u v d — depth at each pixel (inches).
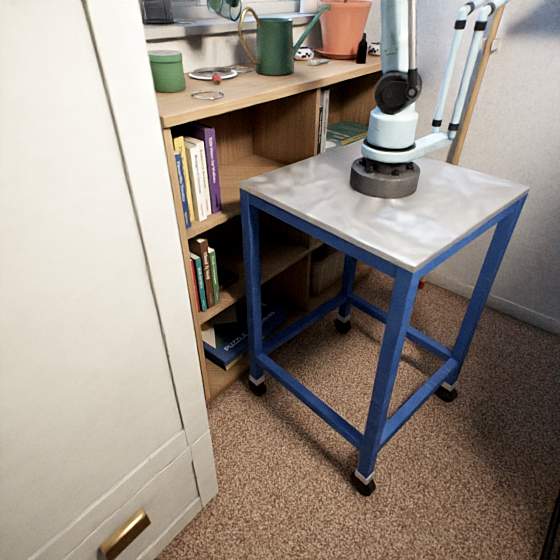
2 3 15.83
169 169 35.84
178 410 33.46
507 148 61.32
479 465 50.27
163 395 31.28
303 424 54.09
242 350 58.26
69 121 18.87
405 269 29.38
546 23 52.95
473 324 48.63
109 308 24.40
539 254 65.02
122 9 18.57
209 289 47.76
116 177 21.54
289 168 42.61
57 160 19.10
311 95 48.42
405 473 49.19
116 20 18.55
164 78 38.30
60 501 27.65
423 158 45.40
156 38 42.14
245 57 52.82
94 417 26.91
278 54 45.03
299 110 50.43
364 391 58.50
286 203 36.13
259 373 54.87
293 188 38.67
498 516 45.84
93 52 18.57
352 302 62.50
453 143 65.78
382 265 30.80
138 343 27.25
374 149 35.96
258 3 56.19
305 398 47.50
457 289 76.27
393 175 36.66
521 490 48.15
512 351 65.37
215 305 49.64
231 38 50.20
